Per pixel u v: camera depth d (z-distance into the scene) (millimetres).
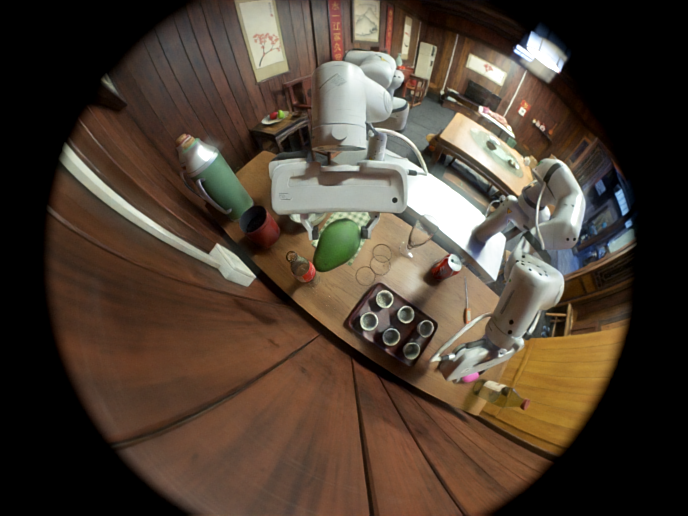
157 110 372
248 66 670
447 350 436
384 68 194
